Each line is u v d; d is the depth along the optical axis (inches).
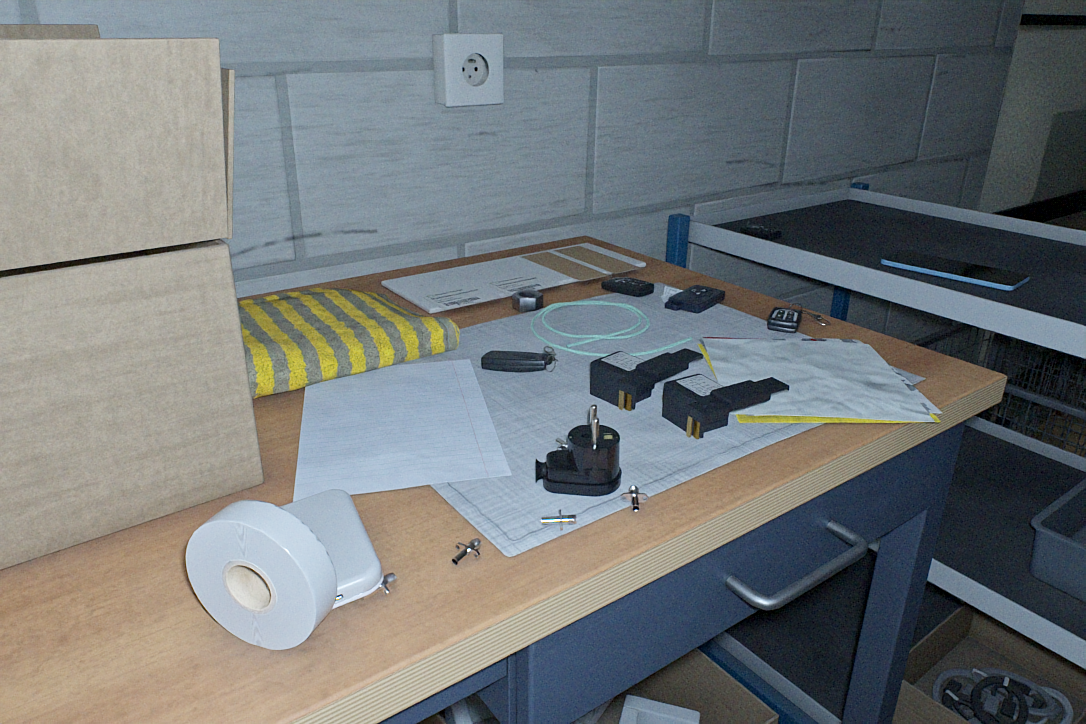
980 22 65.44
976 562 41.00
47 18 28.94
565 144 44.54
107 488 18.86
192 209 17.68
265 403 25.90
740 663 53.49
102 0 29.74
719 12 48.08
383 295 34.78
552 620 17.71
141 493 19.41
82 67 14.74
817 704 48.67
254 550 14.86
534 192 44.35
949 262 41.98
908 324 74.76
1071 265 42.80
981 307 35.07
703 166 51.61
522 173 43.46
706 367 28.75
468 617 16.70
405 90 37.96
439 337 29.24
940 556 41.44
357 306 30.87
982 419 54.14
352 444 23.41
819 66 55.19
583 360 29.25
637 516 20.17
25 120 14.70
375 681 15.17
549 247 44.03
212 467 20.34
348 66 36.03
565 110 43.79
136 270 17.74
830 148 58.91
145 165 16.49
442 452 22.90
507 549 18.76
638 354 29.64
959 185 72.05
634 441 23.64
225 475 20.64
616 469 20.94
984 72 68.29
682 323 32.93
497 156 42.16
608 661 20.39
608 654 20.29
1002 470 49.49
